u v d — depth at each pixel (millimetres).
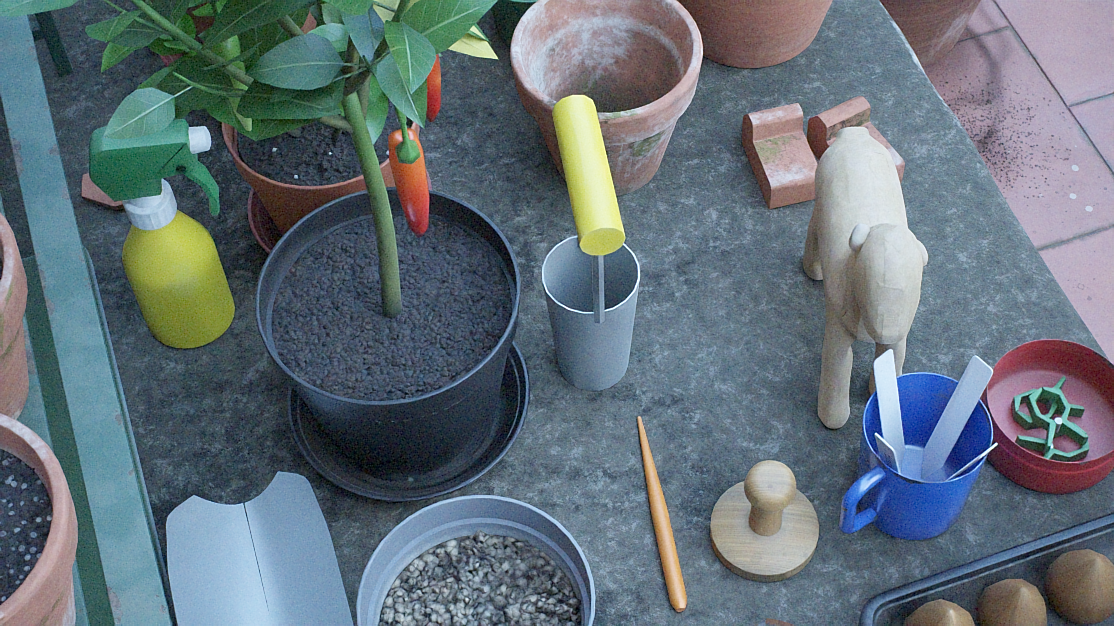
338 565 1152
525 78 1226
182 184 1343
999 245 1284
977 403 1109
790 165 1299
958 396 1112
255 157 1215
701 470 1184
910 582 1104
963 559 1140
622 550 1152
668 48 1286
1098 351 1231
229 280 1289
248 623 1126
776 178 1292
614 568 1144
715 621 1121
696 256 1287
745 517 1142
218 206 1163
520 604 1040
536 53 1280
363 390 1081
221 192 1337
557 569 1052
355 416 1066
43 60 1423
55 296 1077
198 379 1240
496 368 1086
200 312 1222
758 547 1130
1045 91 1868
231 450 1206
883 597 1097
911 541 1149
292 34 908
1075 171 1804
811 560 1143
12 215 1331
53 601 852
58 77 1411
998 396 1206
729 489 1159
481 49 943
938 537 1150
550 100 1214
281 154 1217
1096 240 1753
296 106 862
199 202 1332
